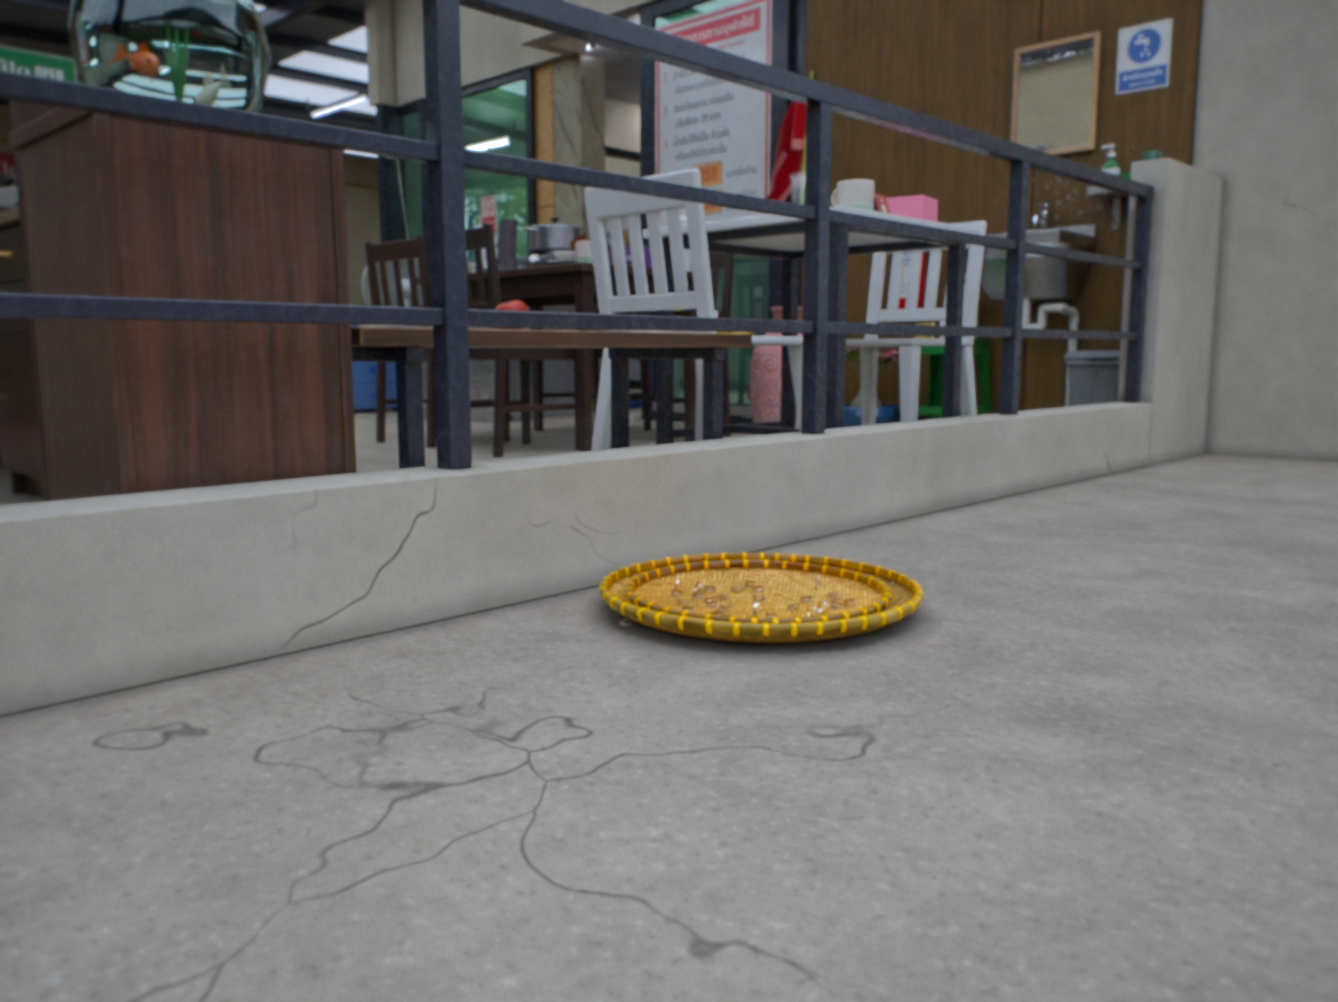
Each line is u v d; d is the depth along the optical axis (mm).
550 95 7032
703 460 1943
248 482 1476
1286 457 3888
